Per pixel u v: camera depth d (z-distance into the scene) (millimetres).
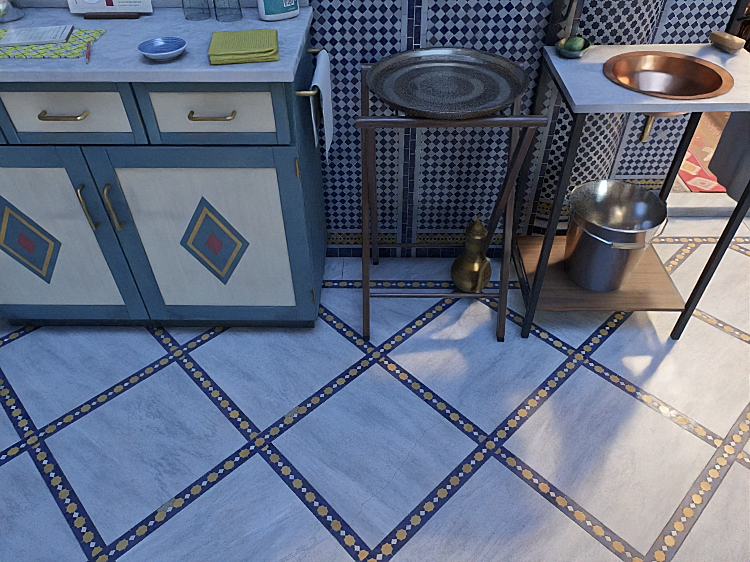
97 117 1338
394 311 1933
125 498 1450
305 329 1877
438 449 1537
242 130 1351
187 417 1628
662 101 1294
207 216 1522
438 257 2142
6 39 1338
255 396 1678
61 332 1886
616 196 1811
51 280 1702
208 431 1592
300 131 1431
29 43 1328
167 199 1491
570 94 1332
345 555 1335
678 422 1590
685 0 1853
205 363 1776
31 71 1238
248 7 1537
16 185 1474
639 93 1328
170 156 1397
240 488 1463
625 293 1790
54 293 1739
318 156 1805
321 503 1430
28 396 1694
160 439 1576
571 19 1556
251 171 1427
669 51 1515
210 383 1717
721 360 1752
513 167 1506
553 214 1498
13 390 1712
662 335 1832
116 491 1464
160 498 1448
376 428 1589
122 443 1569
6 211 1530
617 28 1743
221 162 1404
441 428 1586
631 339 1822
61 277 1692
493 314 1915
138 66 1240
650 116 1471
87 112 1319
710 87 1418
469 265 1873
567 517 1394
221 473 1496
